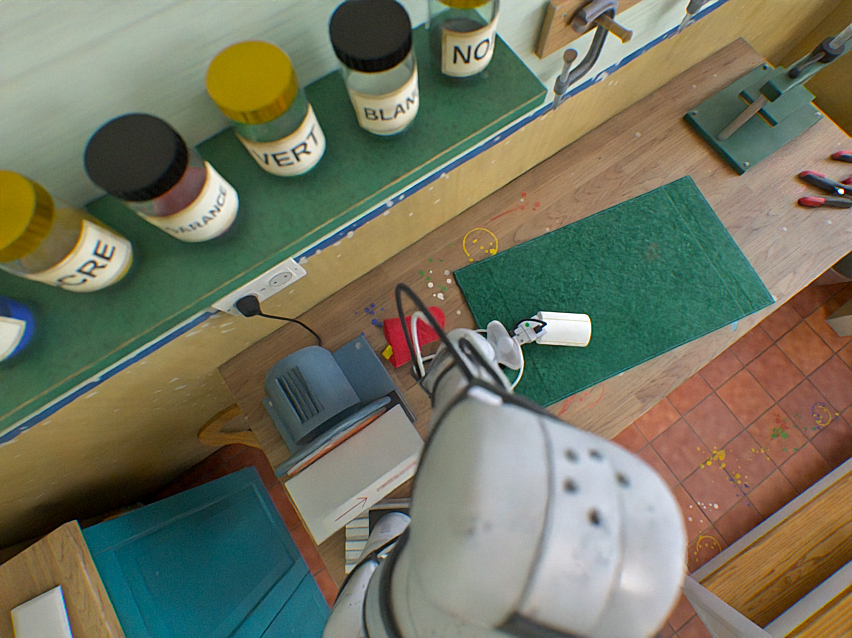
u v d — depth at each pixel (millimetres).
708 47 1010
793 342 1763
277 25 328
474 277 904
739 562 1319
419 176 382
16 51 247
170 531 1001
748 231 940
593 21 566
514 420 165
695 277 906
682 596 1517
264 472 1621
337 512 664
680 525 150
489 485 139
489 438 152
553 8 497
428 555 142
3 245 245
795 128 988
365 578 458
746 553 1326
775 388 1712
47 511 990
